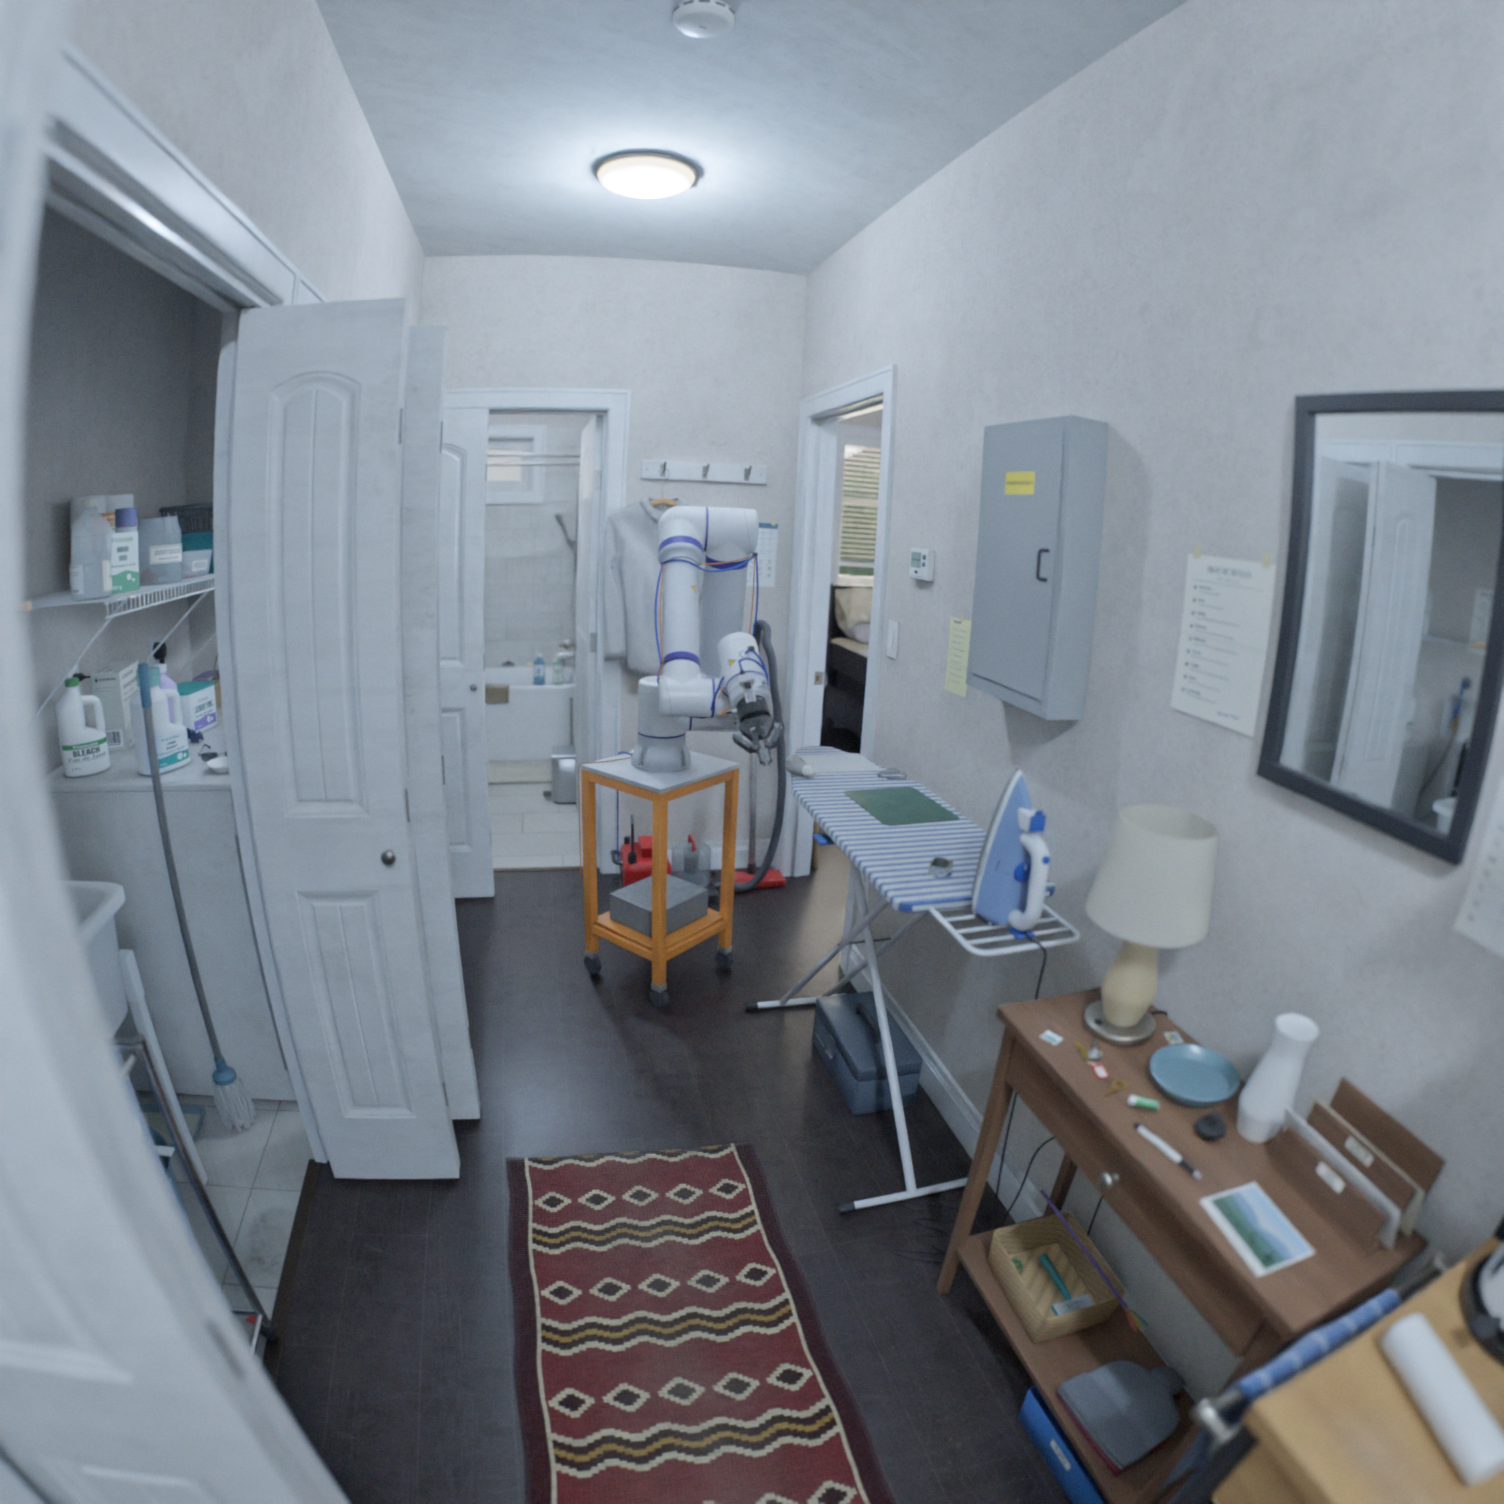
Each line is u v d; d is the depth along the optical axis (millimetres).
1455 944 783
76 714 1660
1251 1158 948
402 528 1641
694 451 3385
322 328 1275
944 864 1746
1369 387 868
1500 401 653
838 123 1778
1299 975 1058
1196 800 1314
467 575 3059
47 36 212
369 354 1315
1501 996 703
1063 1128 1193
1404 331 787
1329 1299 678
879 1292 1590
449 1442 1123
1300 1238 782
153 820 1720
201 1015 1878
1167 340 1275
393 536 1425
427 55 1351
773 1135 2139
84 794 1652
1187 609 1318
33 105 223
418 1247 1609
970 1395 1295
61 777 1681
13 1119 312
